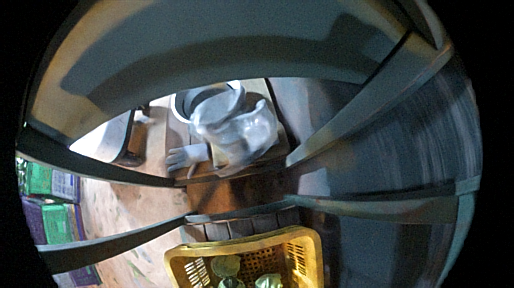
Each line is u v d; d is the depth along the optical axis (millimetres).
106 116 89
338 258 271
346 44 70
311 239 254
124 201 586
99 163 158
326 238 355
